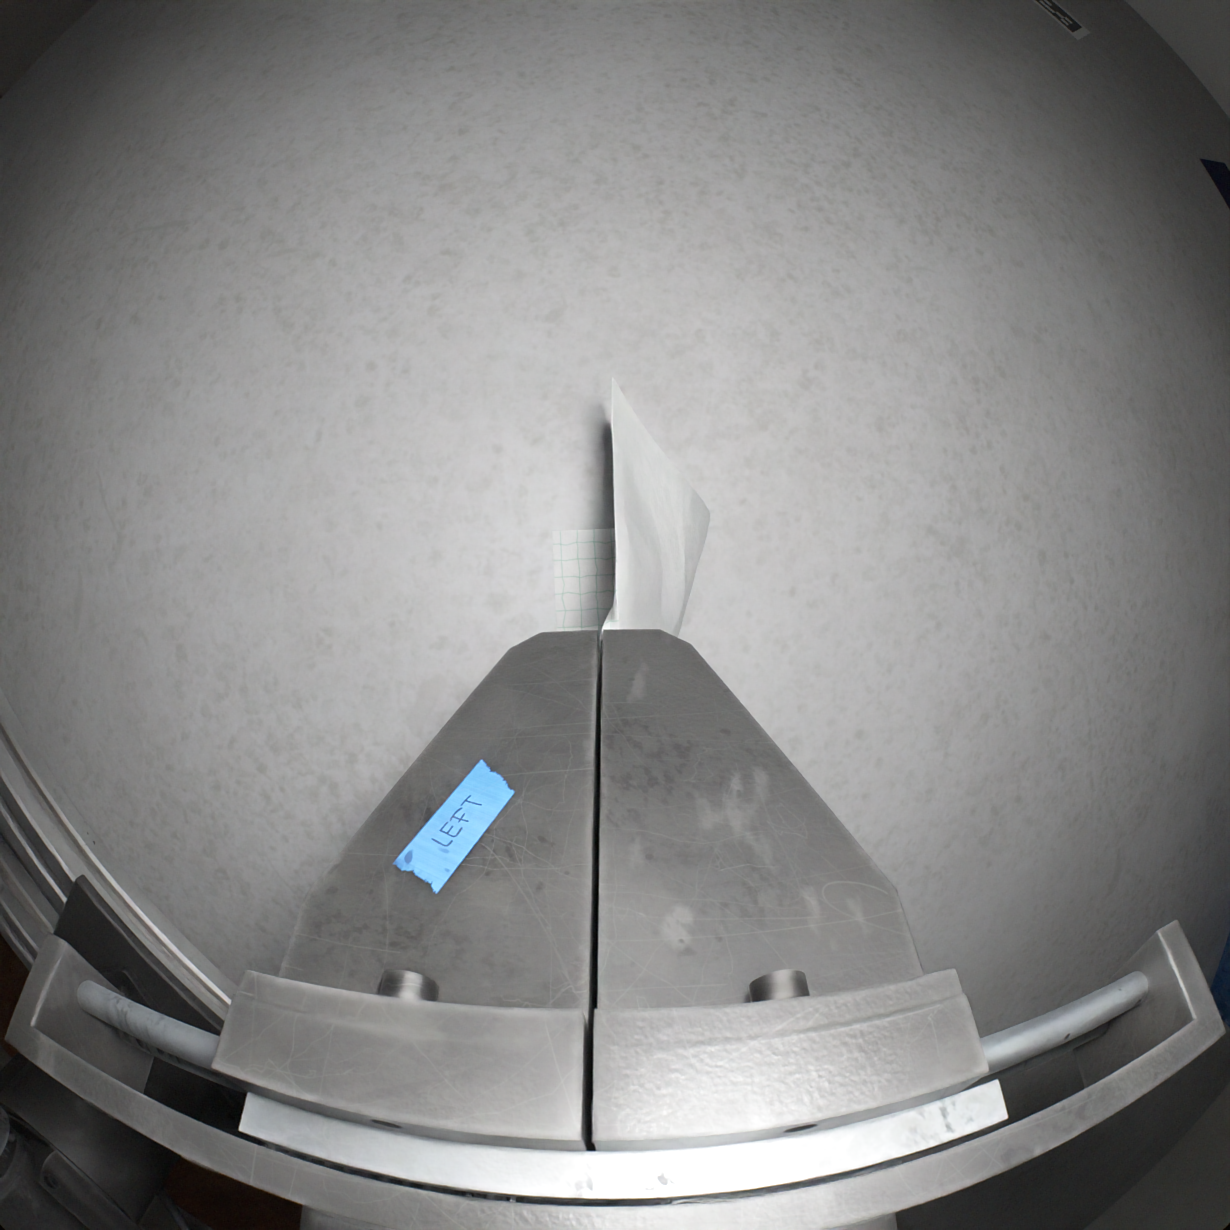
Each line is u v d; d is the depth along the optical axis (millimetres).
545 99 176
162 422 174
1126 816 211
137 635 177
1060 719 204
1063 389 196
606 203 181
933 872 203
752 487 189
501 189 178
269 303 174
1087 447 198
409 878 65
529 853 68
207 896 184
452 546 184
